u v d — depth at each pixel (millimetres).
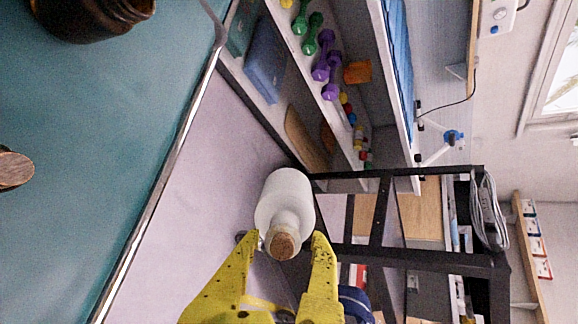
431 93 1983
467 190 1366
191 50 425
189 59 420
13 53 259
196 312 128
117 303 950
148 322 1038
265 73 1455
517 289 2685
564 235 2749
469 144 2368
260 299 1619
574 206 2824
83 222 291
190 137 1238
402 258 1114
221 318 119
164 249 1100
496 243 1067
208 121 1338
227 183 1427
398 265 1137
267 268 1697
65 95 286
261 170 1698
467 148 2415
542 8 1471
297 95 1904
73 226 284
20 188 255
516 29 1563
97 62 312
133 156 337
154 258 1063
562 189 2696
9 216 249
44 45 276
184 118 479
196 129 1270
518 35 1587
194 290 1216
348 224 2990
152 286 1054
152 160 357
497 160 2487
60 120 281
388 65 1122
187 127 479
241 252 166
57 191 275
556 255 2703
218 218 1358
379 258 1150
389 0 1011
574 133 2065
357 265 2887
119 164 323
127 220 329
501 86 1861
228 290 143
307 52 1226
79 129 293
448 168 1442
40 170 266
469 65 1561
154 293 1060
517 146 2304
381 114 2232
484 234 1084
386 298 1282
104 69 317
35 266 261
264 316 120
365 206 2935
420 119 2010
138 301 1009
